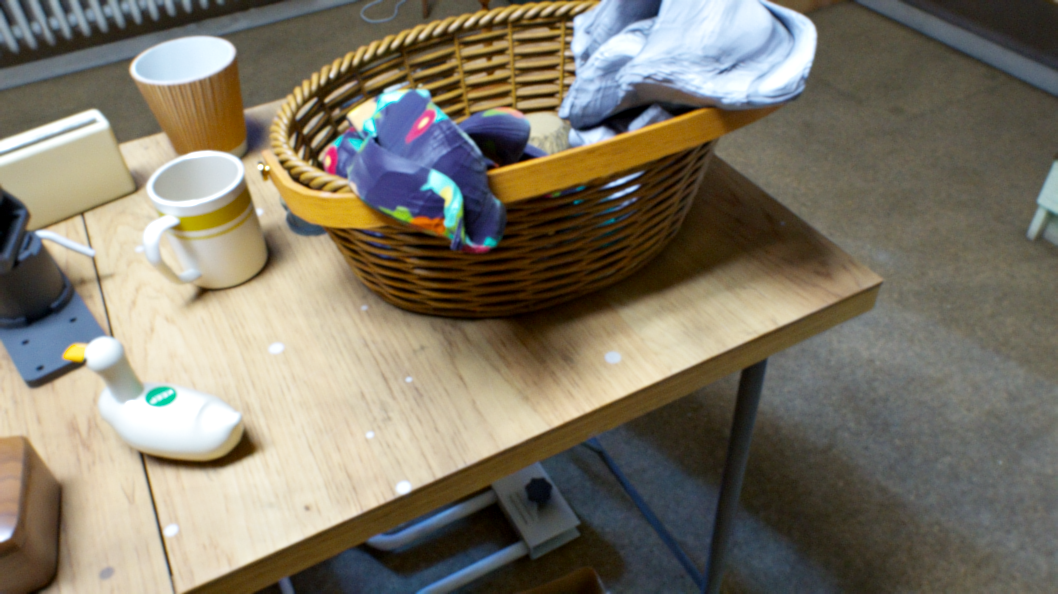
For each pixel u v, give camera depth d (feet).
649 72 1.930
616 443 4.979
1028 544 4.369
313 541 1.911
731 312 2.345
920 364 5.308
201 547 1.884
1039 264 5.930
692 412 5.120
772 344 2.335
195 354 2.333
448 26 2.638
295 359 2.299
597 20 2.320
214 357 2.320
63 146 2.699
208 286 2.513
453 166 1.716
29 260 2.321
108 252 2.691
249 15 9.377
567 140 2.621
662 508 4.639
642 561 4.411
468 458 2.025
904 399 5.109
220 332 2.392
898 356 5.366
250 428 2.129
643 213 2.262
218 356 2.322
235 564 1.848
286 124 2.239
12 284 2.315
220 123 2.900
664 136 1.928
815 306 2.345
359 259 2.361
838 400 5.130
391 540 4.470
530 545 4.373
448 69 2.706
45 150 2.672
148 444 1.984
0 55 8.133
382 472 2.008
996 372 5.228
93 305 2.506
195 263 2.450
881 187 6.683
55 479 1.992
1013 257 5.997
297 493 1.977
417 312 2.411
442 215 1.734
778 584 4.279
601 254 2.275
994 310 5.622
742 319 2.322
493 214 1.788
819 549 4.409
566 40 2.747
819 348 5.452
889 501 4.598
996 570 4.273
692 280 2.450
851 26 8.739
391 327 2.371
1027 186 6.595
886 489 4.654
